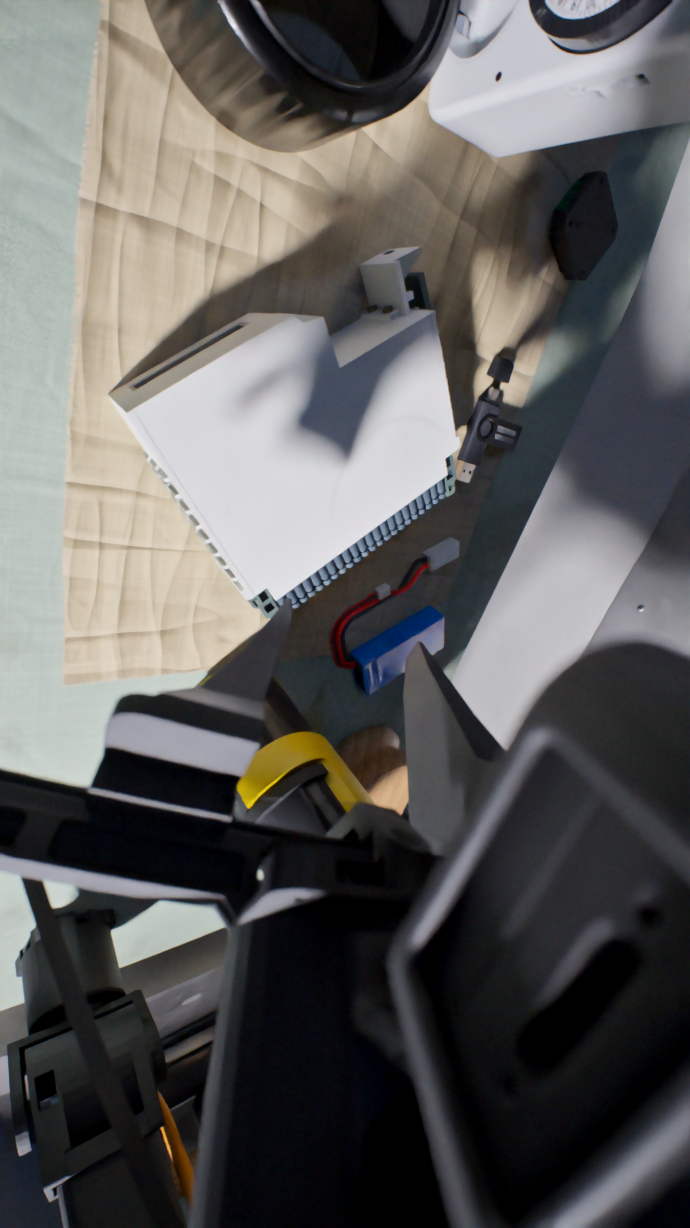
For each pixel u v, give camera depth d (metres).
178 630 0.245
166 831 0.094
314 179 0.174
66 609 0.206
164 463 0.161
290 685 0.317
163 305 0.169
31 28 0.114
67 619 0.208
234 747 0.089
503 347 0.272
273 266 0.183
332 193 0.180
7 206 0.132
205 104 0.142
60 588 0.201
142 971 0.451
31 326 0.151
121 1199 0.188
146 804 0.090
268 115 0.135
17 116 0.122
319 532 0.214
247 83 0.123
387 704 0.399
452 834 0.134
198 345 0.176
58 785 0.091
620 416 0.524
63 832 0.088
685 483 0.470
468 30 0.169
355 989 0.067
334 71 0.158
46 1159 0.188
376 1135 0.055
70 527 0.190
